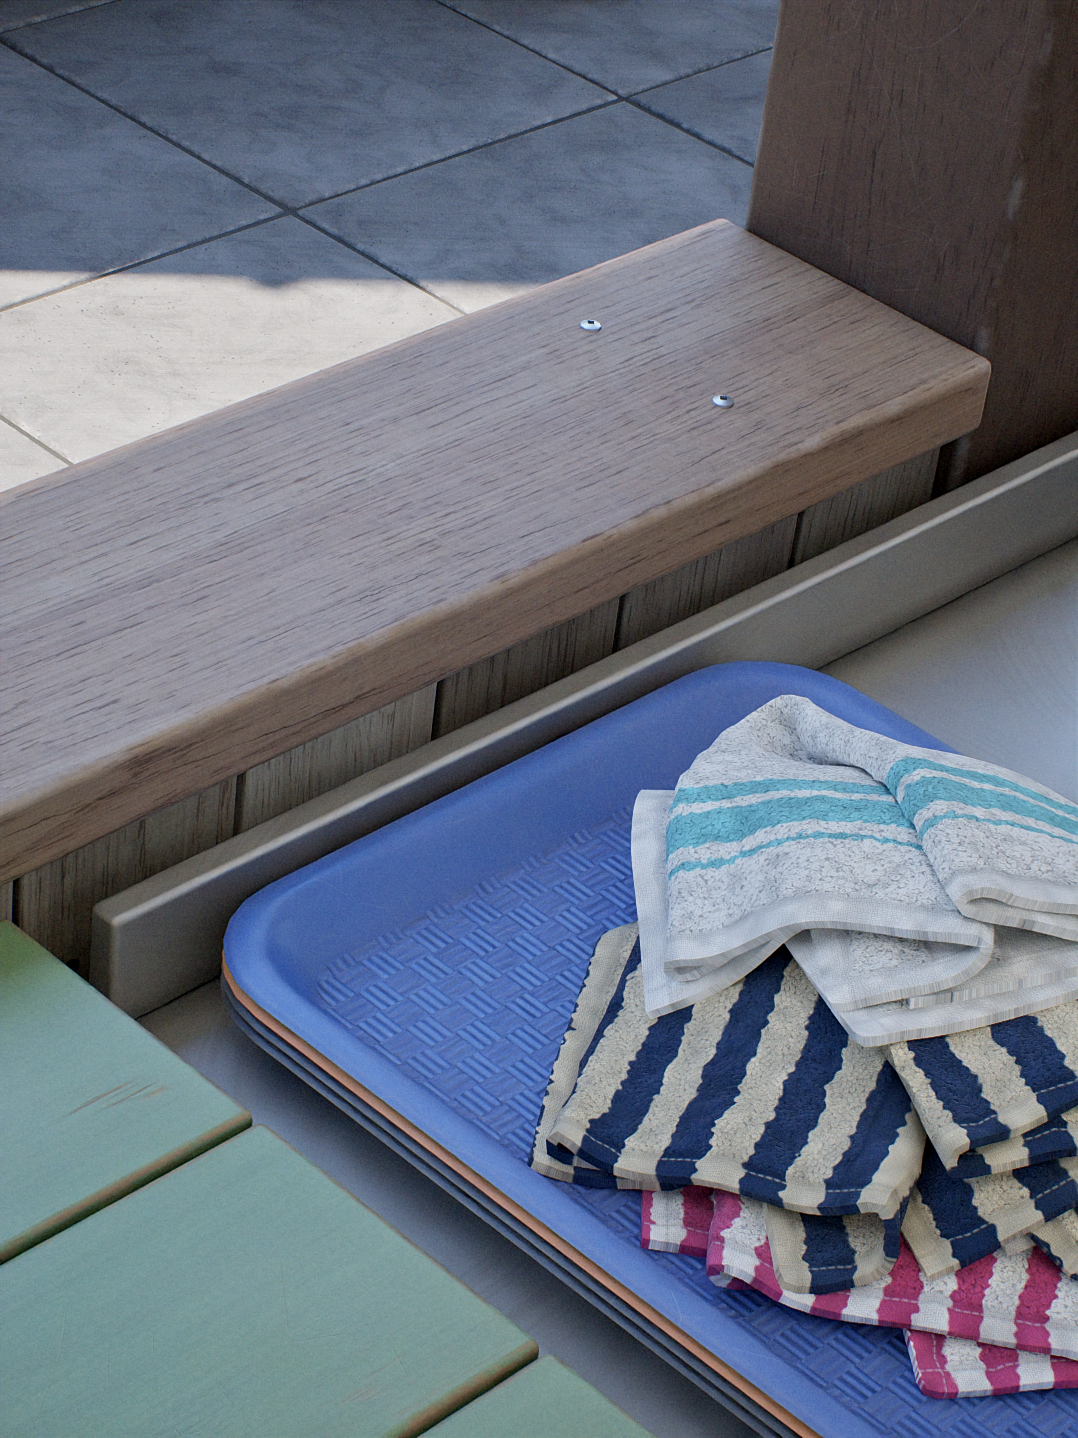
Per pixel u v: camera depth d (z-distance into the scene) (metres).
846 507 1.477
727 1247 1.106
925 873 1.159
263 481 1.330
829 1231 1.115
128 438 3.281
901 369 1.456
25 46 3.947
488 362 1.424
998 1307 1.097
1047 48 1.401
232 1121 1.111
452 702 1.339
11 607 1.243
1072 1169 1.107
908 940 1.151
